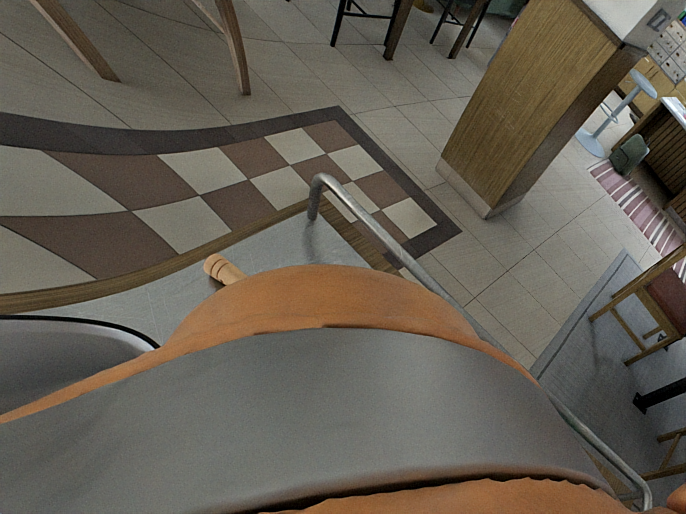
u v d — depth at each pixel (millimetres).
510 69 1358
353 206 301
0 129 781
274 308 50
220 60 1190
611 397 2053
